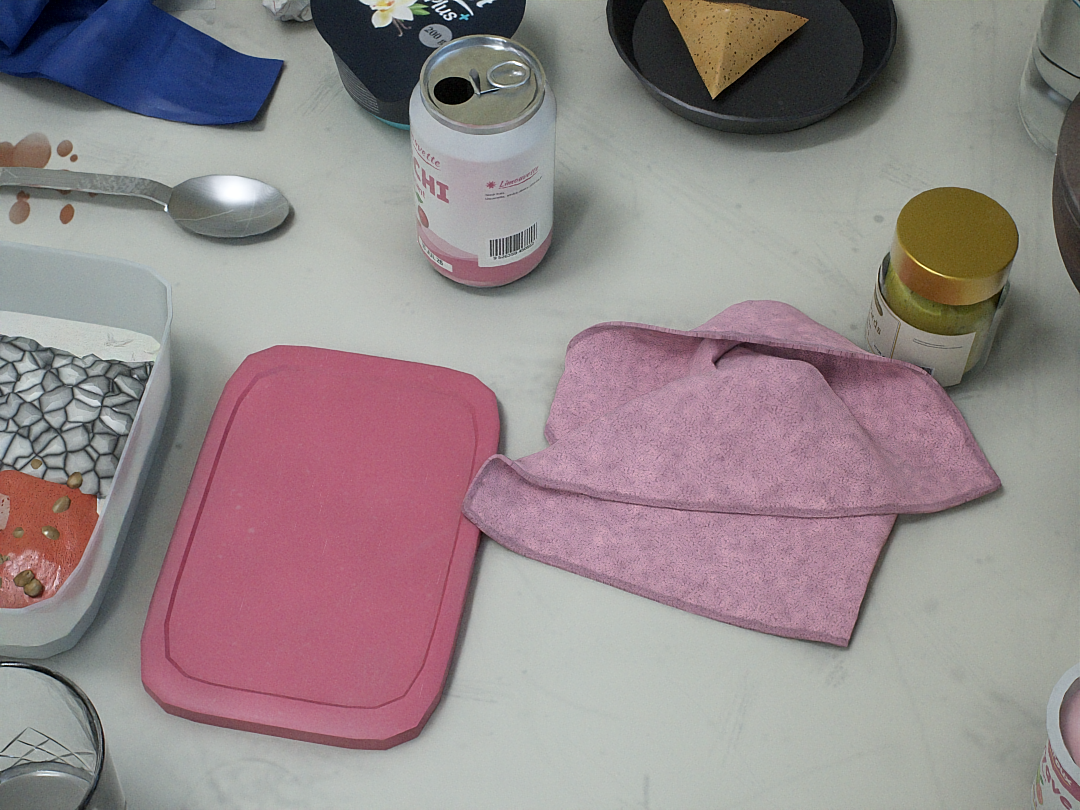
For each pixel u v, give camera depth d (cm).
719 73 102.0
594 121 102.6
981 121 102.9
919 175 100.7
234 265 96.9
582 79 104.3
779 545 87.7
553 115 89.2
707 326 91.3
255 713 81.9
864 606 86.5
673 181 100.3
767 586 86.5
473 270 94.1
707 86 102.5
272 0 104.0
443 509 87.9
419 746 82.5
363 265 97.0
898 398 92.1
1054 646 85.5
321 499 88.1
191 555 86.4
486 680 84.2
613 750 82.5
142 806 80.8
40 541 84.8
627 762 82.2
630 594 86.7
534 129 88.1
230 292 95.9
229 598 85.2
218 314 95.2
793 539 87.8
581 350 92.5
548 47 105.6
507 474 89.3
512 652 85.0
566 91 103.8
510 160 88.2
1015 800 81.4
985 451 91.2
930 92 104.0
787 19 104.4
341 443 89.8
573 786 81.5
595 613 86.1
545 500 89.1
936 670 84.7
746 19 102.9
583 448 89.4
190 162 100.7
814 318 95.4
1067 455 91.1
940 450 90.9
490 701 83.7
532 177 90.0
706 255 97.6
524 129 87.8
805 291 96.4
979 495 89.0
